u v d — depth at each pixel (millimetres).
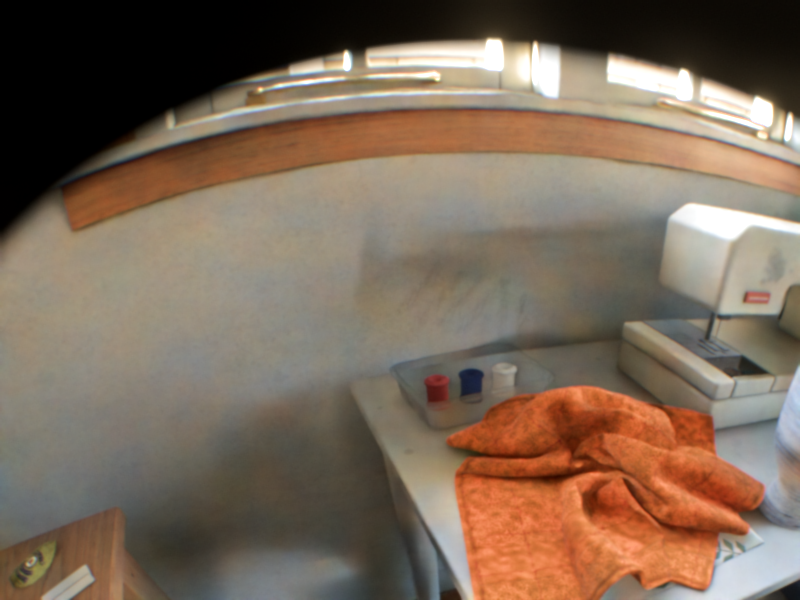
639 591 418
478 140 398
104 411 530
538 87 377
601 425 504
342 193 426
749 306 452
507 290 617
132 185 303
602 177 490
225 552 831
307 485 785
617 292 670
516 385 631
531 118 382
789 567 435
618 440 475
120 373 500
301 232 452
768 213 584
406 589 1130
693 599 413
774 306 461
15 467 515
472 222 511
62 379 463
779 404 566
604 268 626
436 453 538
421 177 437
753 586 421
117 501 650
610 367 671
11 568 434
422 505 486
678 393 563
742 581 425
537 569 430
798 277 430
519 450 491
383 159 402
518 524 460
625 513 450
